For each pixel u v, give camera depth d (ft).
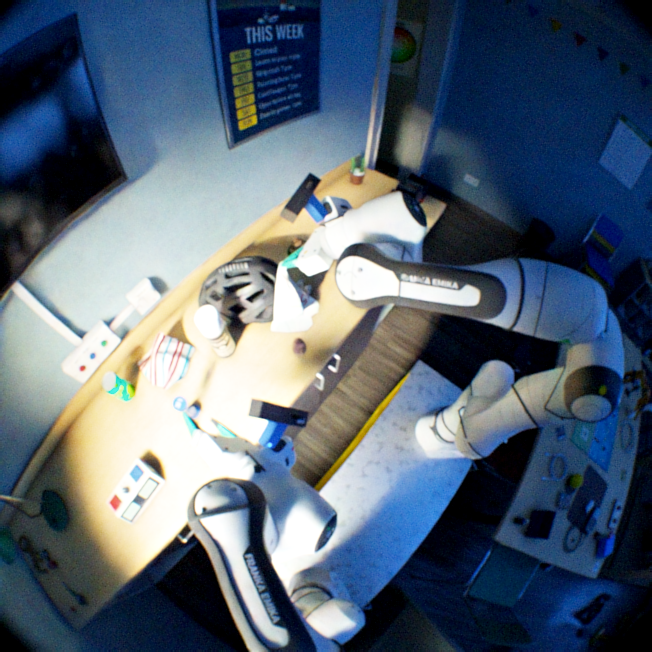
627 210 4.241
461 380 5.661
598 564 1.369
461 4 3.160
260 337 2.848
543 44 2.879
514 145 6.001
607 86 2.345
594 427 2.627
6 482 1.317
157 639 1.593
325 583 1.775
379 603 3.260
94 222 1.667
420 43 5.189
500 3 2.603
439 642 1.514
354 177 4.138
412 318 6.451
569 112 3.920
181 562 3.542
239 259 2.664
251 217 3.350
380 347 6.062
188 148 2.028
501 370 1.876
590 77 2.586
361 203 4.009
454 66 5.250
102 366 2.360
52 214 1.161
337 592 1.818
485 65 4.627
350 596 1.870
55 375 1.877
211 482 0.903
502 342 6.145
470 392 1.982
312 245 1.905
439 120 6.908
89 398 2.330
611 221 4.878
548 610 2.222
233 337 2.840
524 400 1.404
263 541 0.737
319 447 4.974
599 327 0.769
